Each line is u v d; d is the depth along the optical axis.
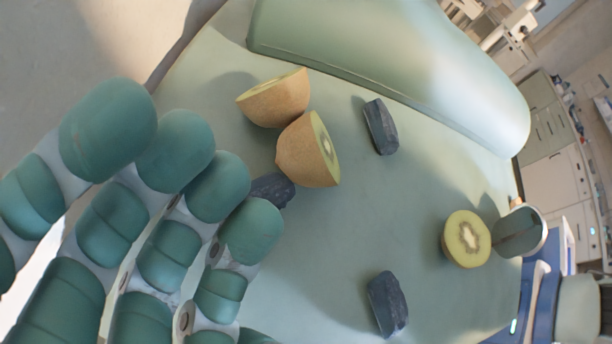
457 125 0.252
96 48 0.097
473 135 0.263
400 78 0.204
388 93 0.225
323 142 0.133
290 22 0.165
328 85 0.209
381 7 0.162
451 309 0.166
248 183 0.075
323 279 0.144
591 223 0.600
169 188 0.054
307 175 0.125
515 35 0.406
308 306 0.134
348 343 0.130
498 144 0.269
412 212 0.189
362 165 0.188
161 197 0.053
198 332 0.053
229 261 0.070
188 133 0.051
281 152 0.129
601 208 0.612
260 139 0.166
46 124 0.070
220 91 0.169
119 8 0.099
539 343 0.165
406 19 0.169
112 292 0.093
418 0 0.179
